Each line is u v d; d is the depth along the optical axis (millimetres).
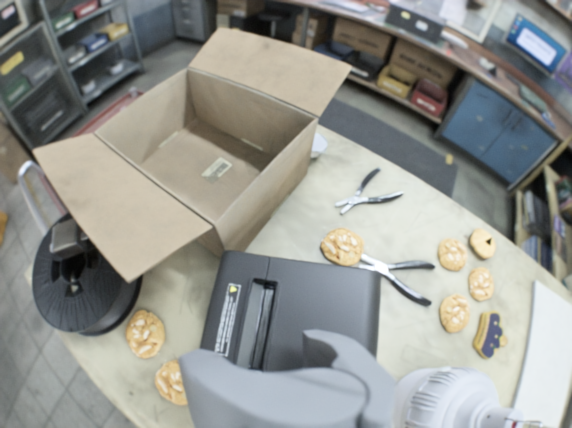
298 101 352
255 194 298
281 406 83
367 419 73
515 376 297
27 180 1377
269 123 402
